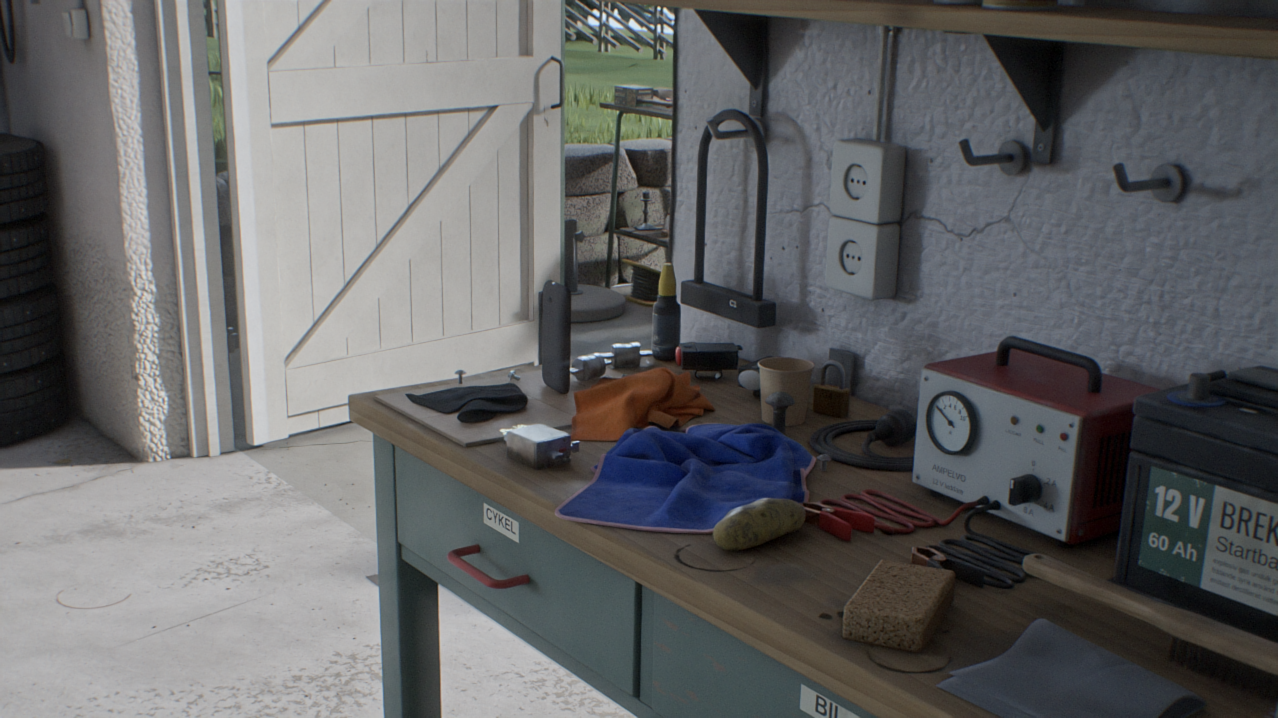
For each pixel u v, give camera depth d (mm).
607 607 1526
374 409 1827
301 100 4188
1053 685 1173
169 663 3138
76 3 4026
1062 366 1537
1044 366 1536
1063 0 1561
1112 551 1444
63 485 4100
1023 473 1455
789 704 1320
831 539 1461
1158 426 1284
